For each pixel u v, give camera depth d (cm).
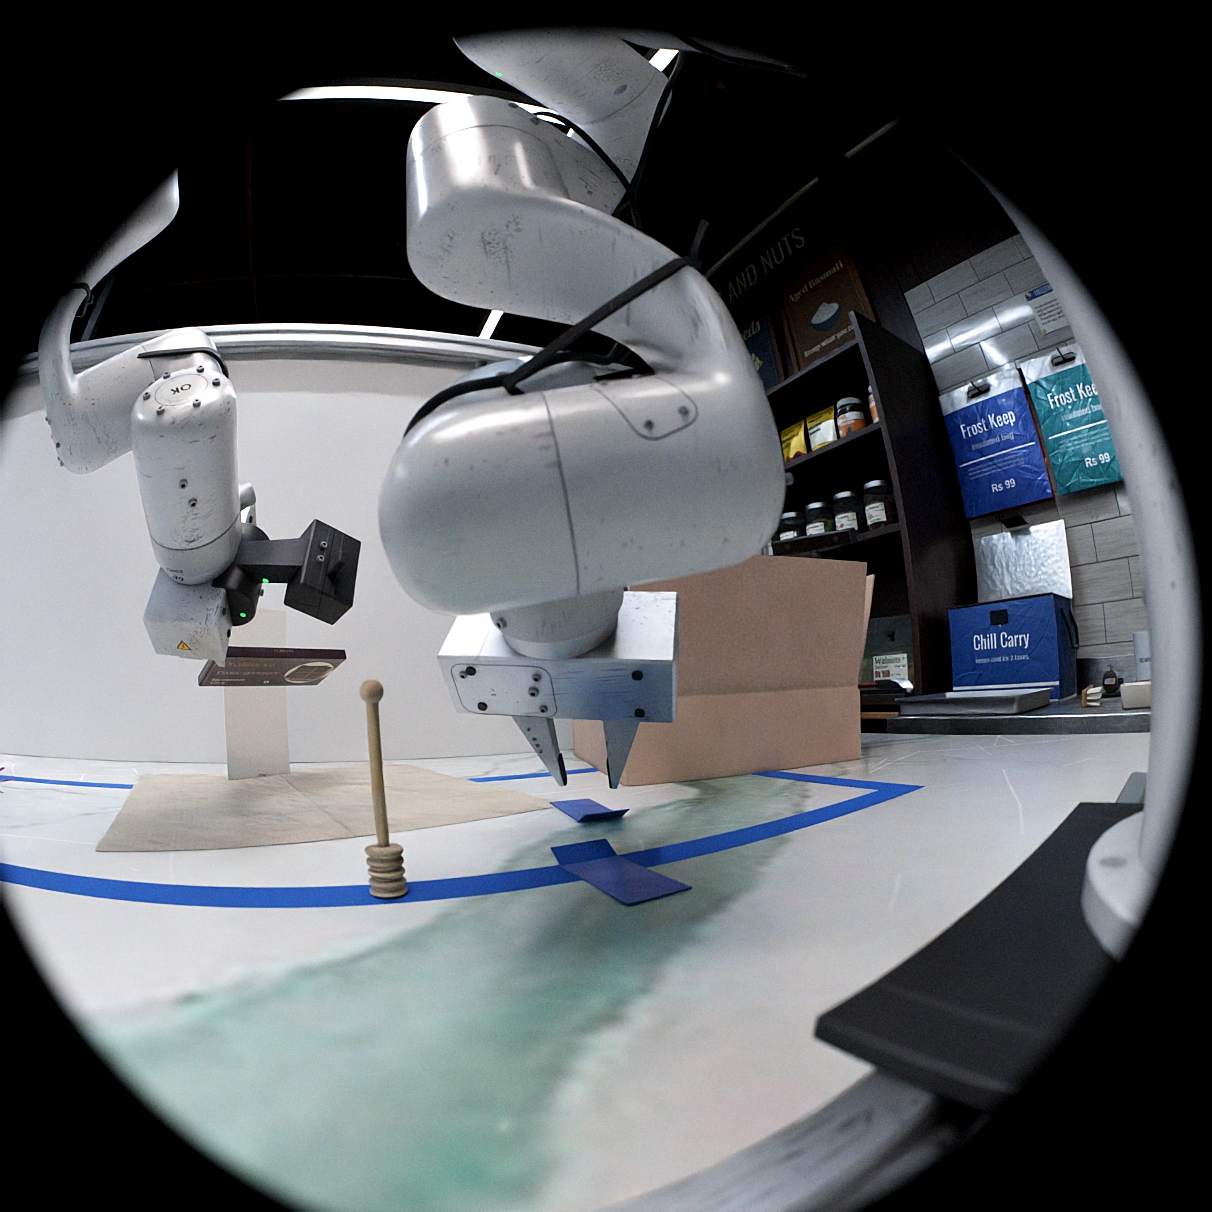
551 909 24.8
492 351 91.8
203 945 16.9
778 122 158.9
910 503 117.5
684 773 59.3
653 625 31.7
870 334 121.0
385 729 84.4
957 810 33.3
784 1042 12.3
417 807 48.5
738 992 15.7
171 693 69.9
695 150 199.3
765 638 60.3
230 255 234.4
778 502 17.8
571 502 16.4
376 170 183.9
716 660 59.7
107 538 65.3
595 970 18.4
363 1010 14.6
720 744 60.2
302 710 79.1
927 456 124.4
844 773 55.1
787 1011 14.0
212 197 177.3
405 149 173.2
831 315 165.4
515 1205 6.7
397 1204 6.3
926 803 37.0
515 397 17.6
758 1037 12.8
